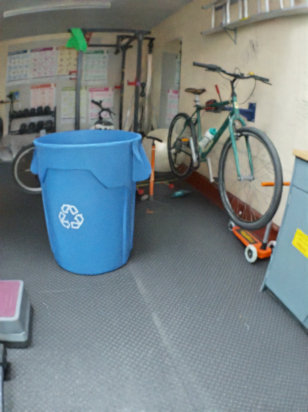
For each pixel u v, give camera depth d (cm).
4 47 365.0
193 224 220.8
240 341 107.5
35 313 116.5
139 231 205.4
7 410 61.0
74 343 103.0
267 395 76.4
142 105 488.6
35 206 238.6
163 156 302.3
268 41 154.5
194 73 280.1
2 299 96.4
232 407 73.6
